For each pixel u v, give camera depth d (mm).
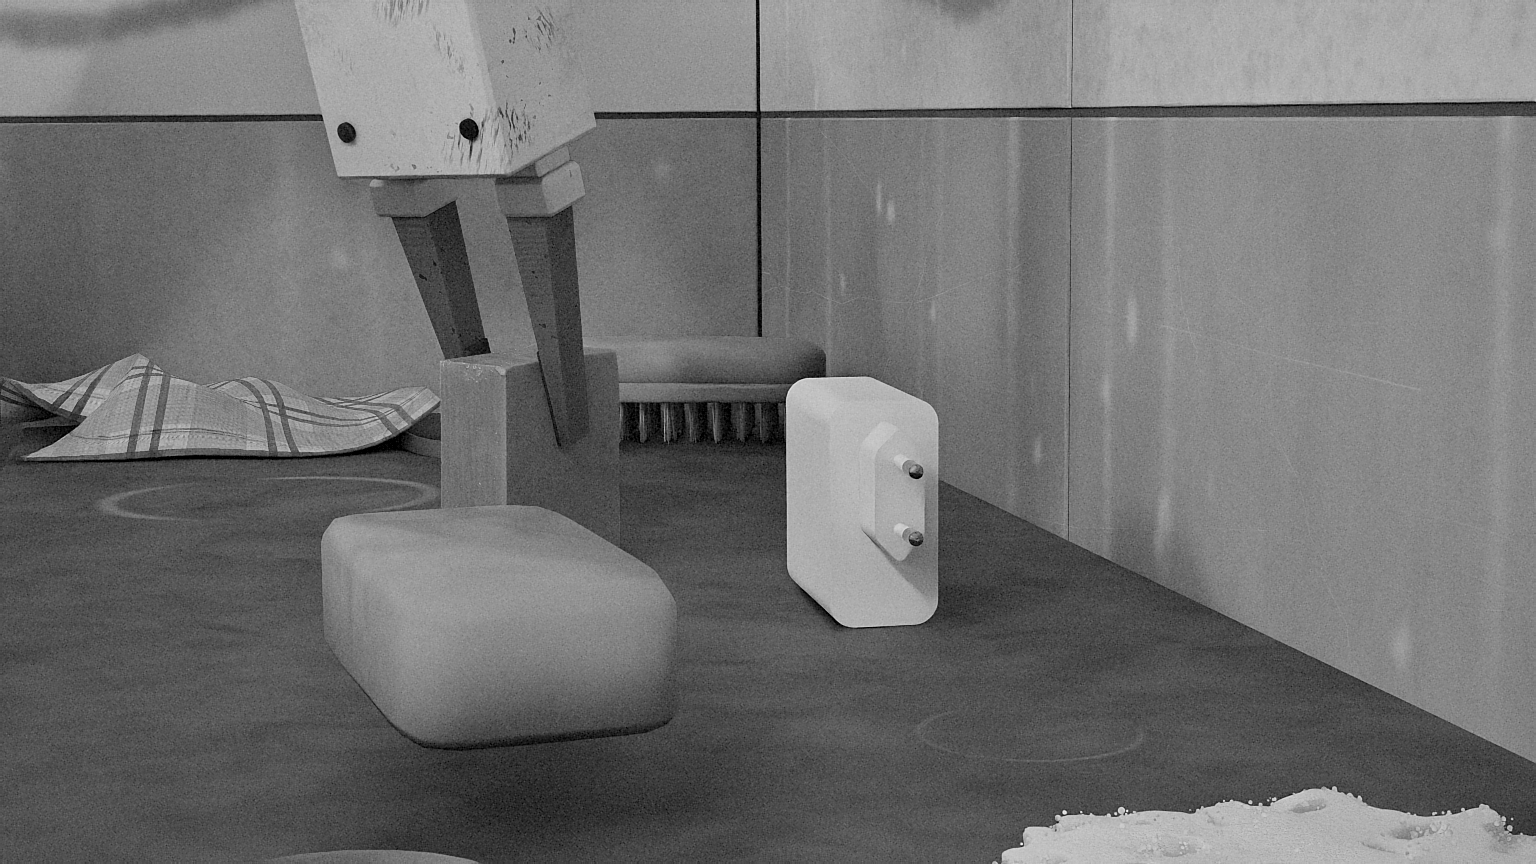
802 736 561
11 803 510
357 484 951
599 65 1221
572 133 741
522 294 1226
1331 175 625
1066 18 808
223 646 661
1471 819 434
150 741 560
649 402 1054
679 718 578
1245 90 674
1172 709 583
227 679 622
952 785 519
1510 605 548
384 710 471
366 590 483
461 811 502
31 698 603
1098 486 795
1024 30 848
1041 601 714
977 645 655
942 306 952
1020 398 866
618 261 1235
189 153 1181
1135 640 660
